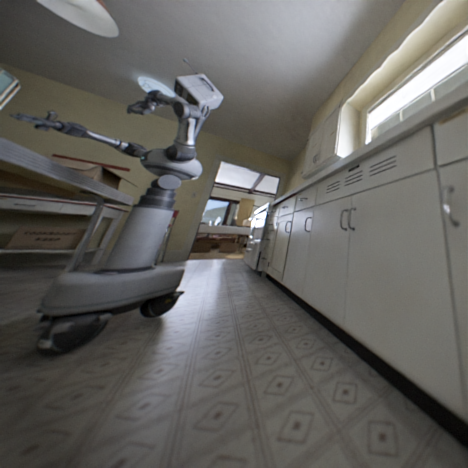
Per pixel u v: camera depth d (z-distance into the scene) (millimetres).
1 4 1570
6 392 450
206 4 1513
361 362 617
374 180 699
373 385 520
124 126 2696
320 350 675
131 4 1533
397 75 1673
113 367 548
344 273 703
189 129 878
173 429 381
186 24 1663
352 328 596
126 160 2638
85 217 2298
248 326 834
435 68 1386
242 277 1842
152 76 2229
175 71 2147
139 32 1745
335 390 497
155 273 813
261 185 6672
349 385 517
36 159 666
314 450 353
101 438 359
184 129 865
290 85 2276
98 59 2037
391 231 564
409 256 491
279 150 3966
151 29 1715
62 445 345
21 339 667
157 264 2406
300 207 1313
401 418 425
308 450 353
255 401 454
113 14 1609
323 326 861
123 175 2588
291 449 354
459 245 397
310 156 2380
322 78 2159
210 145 3396
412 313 445
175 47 1871
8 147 577
